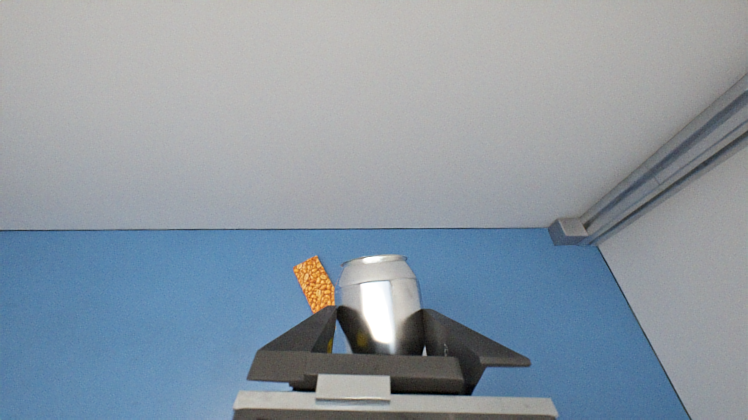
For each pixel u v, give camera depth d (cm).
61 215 44.4
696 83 27.8
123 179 37.7
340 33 23.3
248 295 42.5
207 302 41.7
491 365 9.8
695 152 31.2
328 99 28.4
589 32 23.7
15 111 28.7
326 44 24.0
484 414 8.3
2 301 40.9
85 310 40.5
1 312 40.0
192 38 23.4
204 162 35.4
